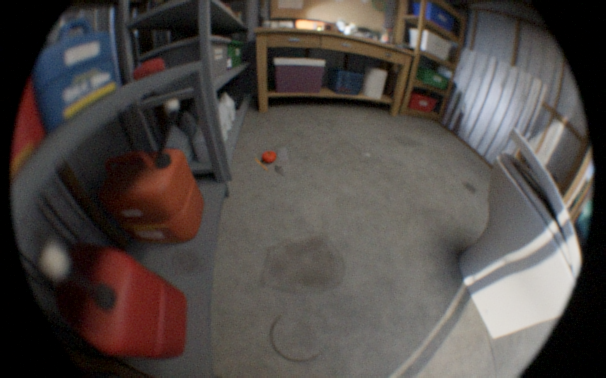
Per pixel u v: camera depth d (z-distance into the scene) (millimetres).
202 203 647
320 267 612
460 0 863
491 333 244
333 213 811
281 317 465
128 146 583
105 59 144
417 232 727
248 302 494
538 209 167
